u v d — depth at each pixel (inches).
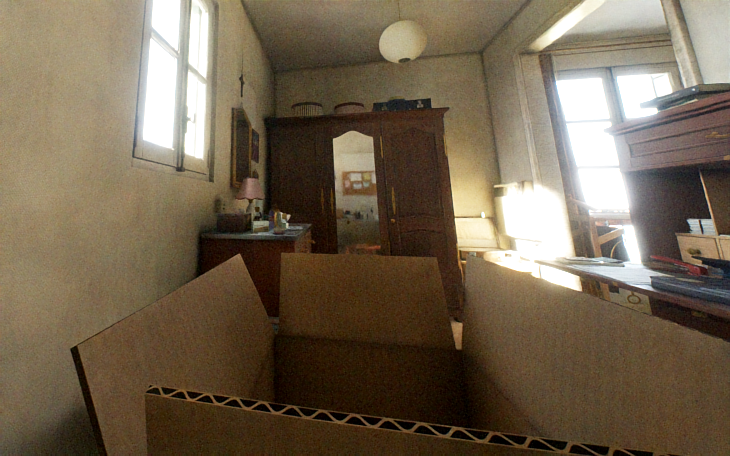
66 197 33.43
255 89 119.64
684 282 33.97
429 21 117.45
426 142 115.79
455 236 108.68
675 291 34.61
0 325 26.38
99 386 4.68
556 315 7.40
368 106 147.25
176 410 3.41
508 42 118.92
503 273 9.69
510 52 117.91
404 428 2.98
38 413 29.30
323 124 126.83
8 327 27.01
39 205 30.34
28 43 29.98
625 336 5.72
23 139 29.07
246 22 110.91
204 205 68.40
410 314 12.46
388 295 12.93
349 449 3.04
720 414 4.28
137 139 46.82
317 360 12.46
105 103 39.84
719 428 4.27
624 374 5.64
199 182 66.41
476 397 10.54
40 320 29.91
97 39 38.97
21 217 28.55
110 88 40.87
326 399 12.14
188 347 7.07
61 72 33.52
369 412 11.78
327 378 12.27
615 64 127.57
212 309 8.95
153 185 49.54
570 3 86.48
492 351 9.64
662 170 51.57
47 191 31.25
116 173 41.26
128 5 45.36
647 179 55.77
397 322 12.40
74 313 33.76
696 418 4.53
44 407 29.91
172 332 6.80
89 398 4.51
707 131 44.02
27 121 29.53
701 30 57.30
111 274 39.51
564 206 100.43
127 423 4.80
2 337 26.49
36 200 30.06
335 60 149.22
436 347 11.78
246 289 12.32
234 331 9.57
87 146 36.60
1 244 26.75
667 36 125.29
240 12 103.83
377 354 12.09
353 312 12.85
